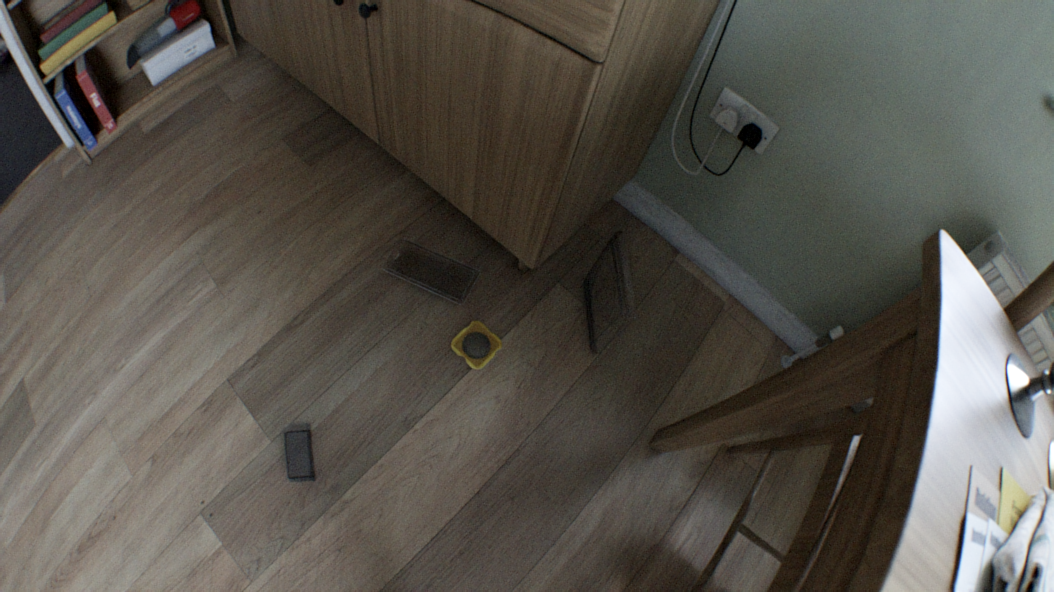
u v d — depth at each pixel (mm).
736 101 774
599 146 697
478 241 1081
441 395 887
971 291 249
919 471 162
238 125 1166
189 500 663
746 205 935
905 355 289
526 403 907
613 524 806
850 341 398
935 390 190
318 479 756
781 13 584
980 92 377
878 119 574
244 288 918
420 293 990
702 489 863
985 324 234
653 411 939
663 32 552
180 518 637
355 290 967
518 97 597
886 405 276
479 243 1079
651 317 1055
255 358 846
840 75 581
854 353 373
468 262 1048
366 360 894
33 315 717
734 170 898
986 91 366
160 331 819
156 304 847
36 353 675
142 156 1055
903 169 589
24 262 774
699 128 892
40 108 1109
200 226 973
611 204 1210
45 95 672
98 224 908
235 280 922
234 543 648
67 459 593
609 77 524
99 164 1010
